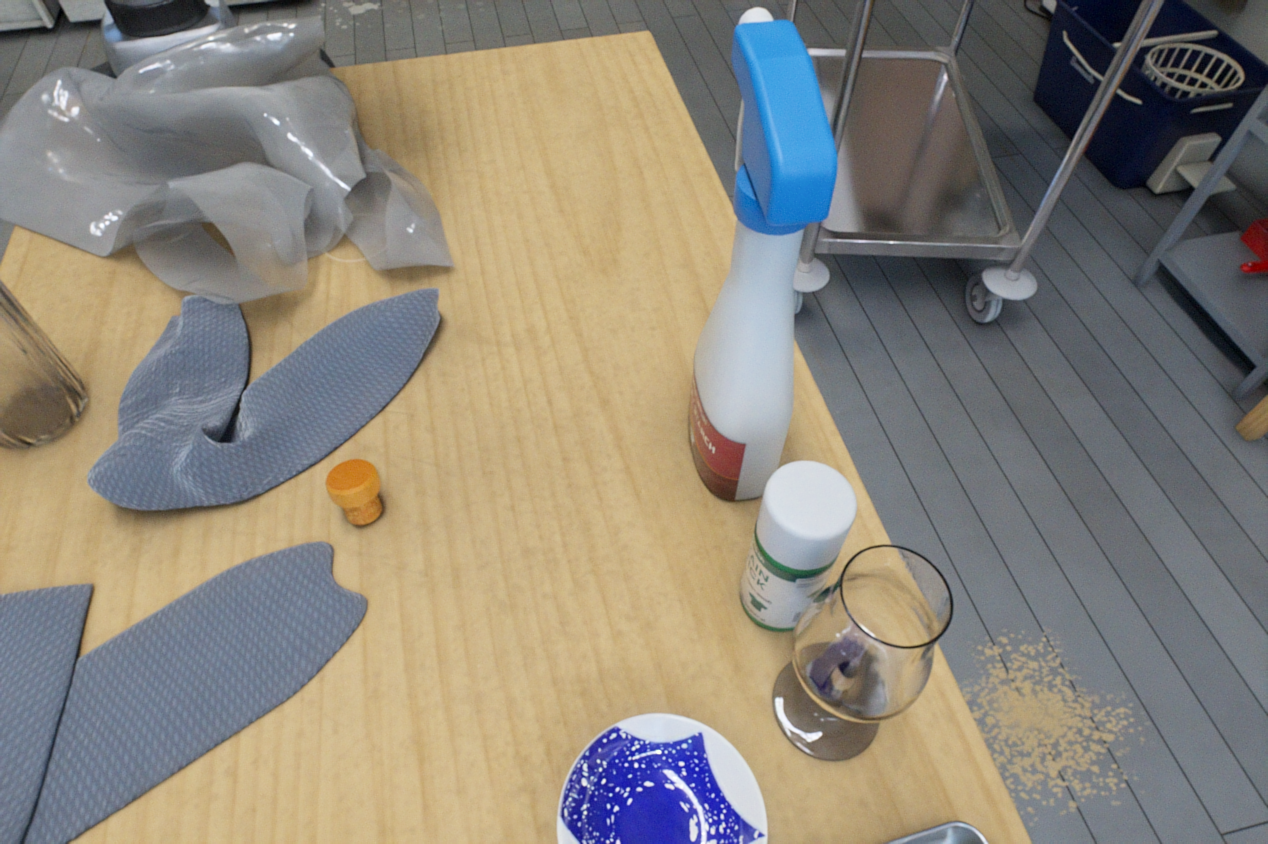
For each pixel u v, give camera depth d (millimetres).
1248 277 1580
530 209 626
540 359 533
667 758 370
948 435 1475
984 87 2169
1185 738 1153
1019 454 1450
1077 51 1913
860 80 1813
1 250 1786
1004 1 2454
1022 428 1484
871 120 1719
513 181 647
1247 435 1459
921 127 1702
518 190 641
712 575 439
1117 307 1671
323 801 371
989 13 2410
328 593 430
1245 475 1421
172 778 377
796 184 298
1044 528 1359
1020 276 1509
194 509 465
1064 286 1709
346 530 456
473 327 551
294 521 460
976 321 1648
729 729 390
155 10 836
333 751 384
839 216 1528
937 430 1482
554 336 546
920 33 2341
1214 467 1432
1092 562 1320
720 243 602
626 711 395
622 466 482
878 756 382
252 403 479
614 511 463
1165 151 1807
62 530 457
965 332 1630
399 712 395
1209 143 1777
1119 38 2065
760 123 304
